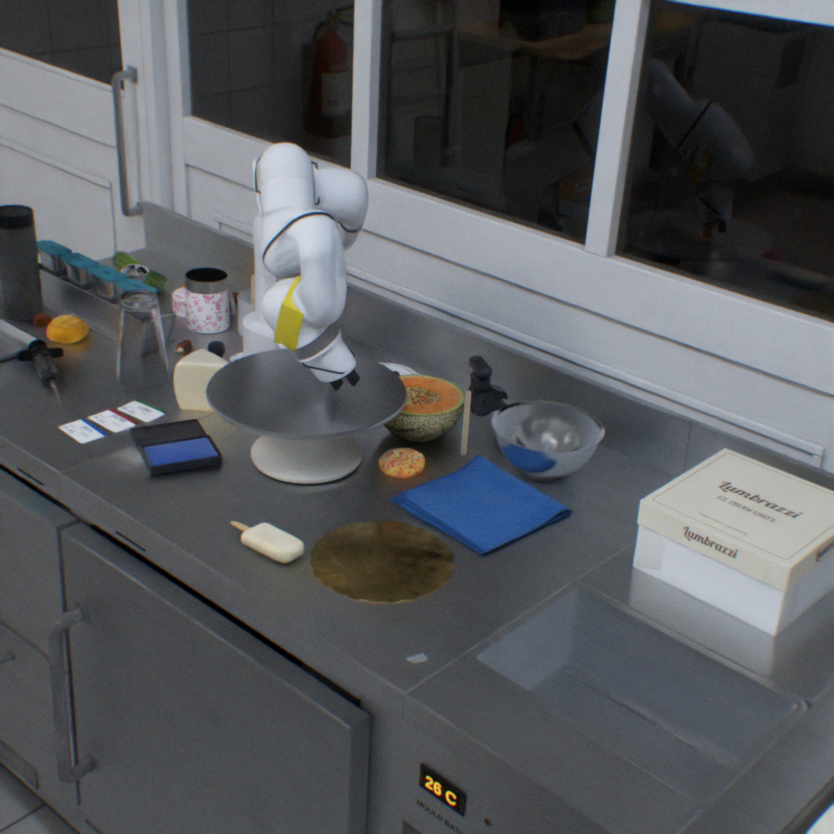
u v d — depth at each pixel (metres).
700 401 2.096
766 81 5.780
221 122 2.767
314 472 1.914
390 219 2.445
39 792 2.427
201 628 1.772
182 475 1.923
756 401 2.029
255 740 1.764
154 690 1.919
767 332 1.966
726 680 1.587
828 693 1.544
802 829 1.341
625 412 2.015
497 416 1.968
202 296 2.355
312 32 2.748
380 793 1.623
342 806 1.663
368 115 2.401
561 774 1.395
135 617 1.891
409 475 1.943
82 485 1.884
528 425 2.021
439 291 2.430
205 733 1.853
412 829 1.636
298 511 1.846
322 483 1.918
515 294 2.301
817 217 6.127
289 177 1.865
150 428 2.041
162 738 1.947
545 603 1.674
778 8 1.805
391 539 1.786
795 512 1.702
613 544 1.808
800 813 1.347
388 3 2.340
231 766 1.830
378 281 2.526
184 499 1.862
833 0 1.752
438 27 2.262
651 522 1.711
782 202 6.320
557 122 4.782
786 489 1.755
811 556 1.626
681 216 5.872
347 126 2.780
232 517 1.824
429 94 2.323
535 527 1.829
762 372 2.005
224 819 1.890
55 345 2.312
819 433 1.972
